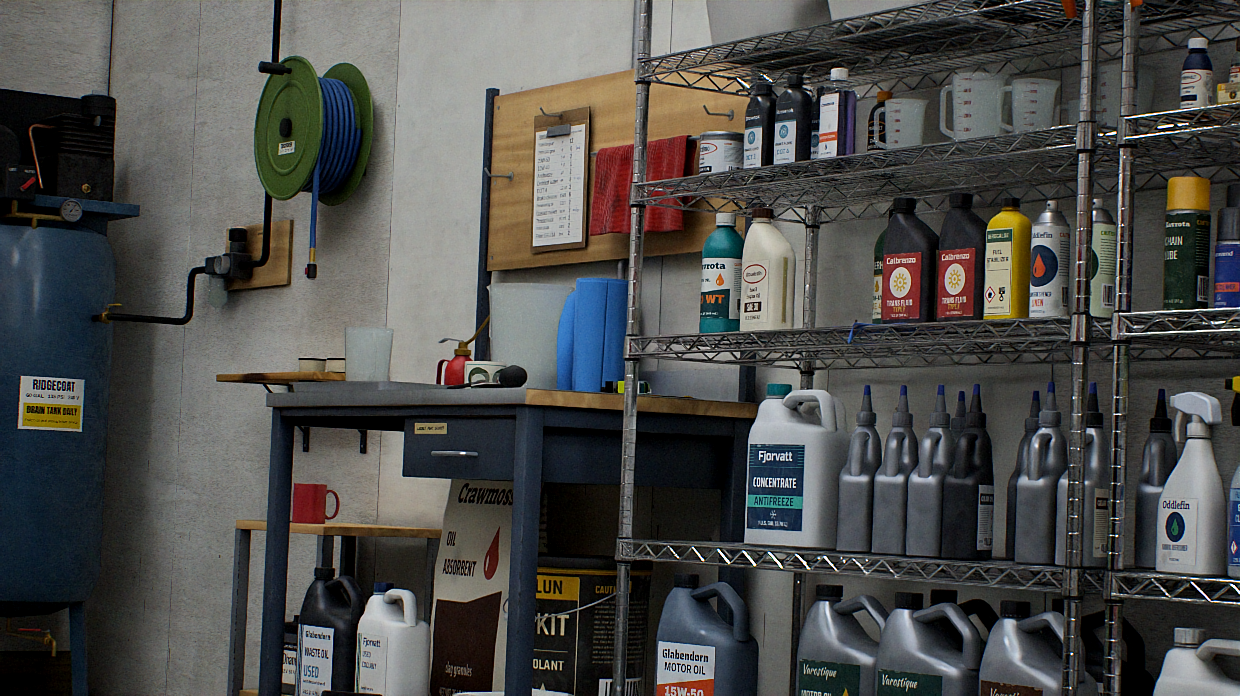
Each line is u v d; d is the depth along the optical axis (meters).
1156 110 4.394
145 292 7.830
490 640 5.632
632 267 4.820
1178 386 4.310
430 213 6.426
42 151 7.646
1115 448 3.757
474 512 5.800
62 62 8.079
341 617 5.623
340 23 6.892
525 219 5.966
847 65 4.684
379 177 6.657
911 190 4.509
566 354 5.559
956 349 4.719
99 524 7.495
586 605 5.199
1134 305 4.406
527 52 6.095
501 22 6.203
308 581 6.832
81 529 7.392
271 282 7.104
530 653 4.897
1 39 7.967
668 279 5.554
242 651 6.397
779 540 4.468
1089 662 4.129
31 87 8.019
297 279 7.002
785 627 5.139
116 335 7.990
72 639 7.485
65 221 7.399
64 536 7.341
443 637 5.791
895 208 4.401
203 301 7.486
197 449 7.452
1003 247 4.065
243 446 7.206
